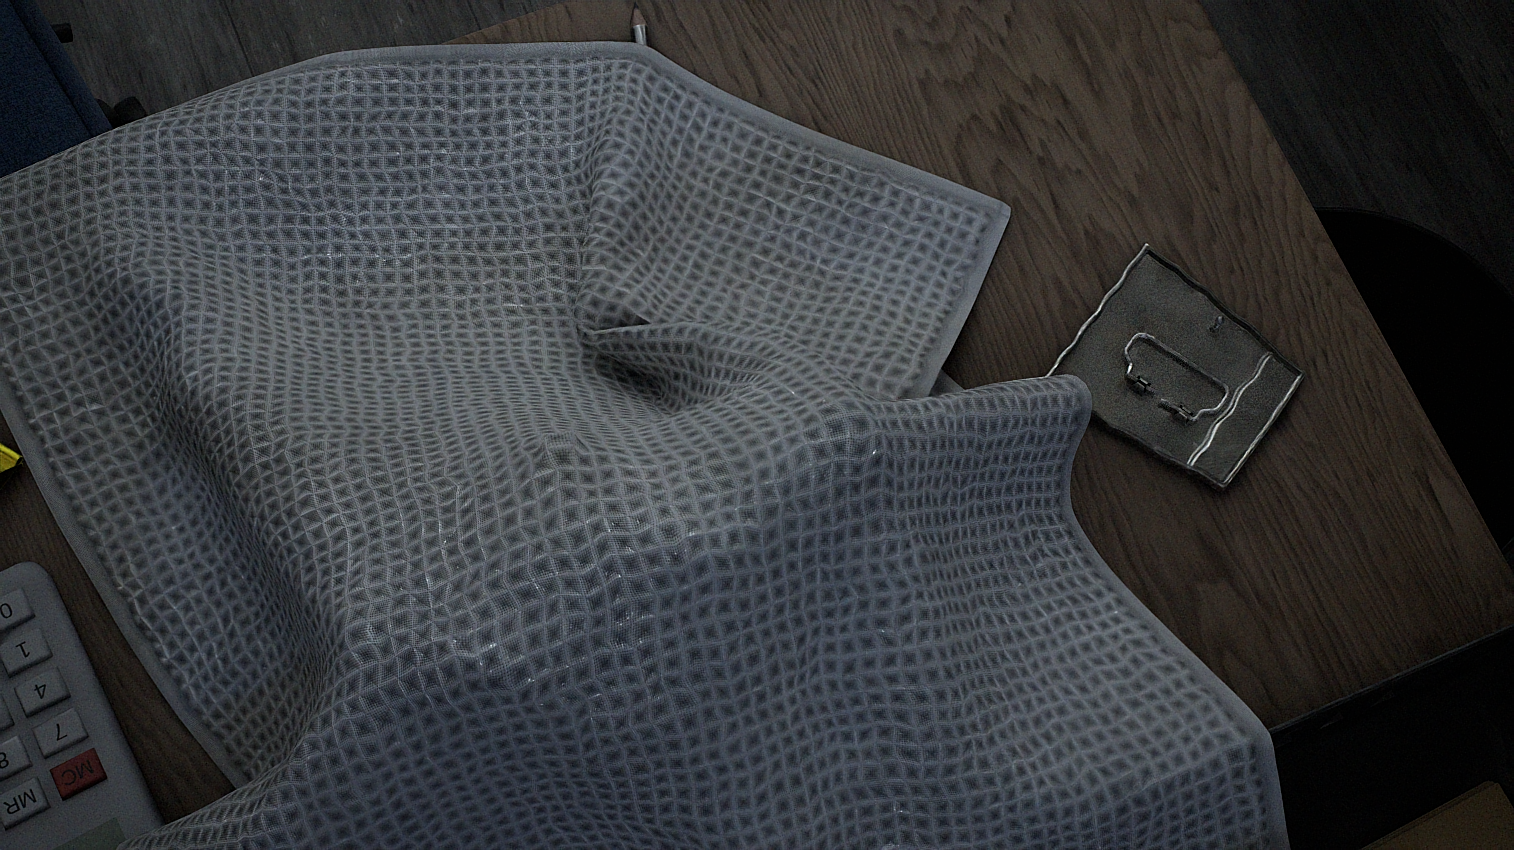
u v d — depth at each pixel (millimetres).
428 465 694
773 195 852
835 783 693
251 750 760
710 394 751
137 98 1672
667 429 695
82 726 756
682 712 653
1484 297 1369
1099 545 813
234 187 843
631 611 642
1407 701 794
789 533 660
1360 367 842
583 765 662
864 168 858
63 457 804
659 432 693
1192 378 835
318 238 838
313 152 850
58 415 809
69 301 823
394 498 685
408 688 642
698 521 644
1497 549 821
